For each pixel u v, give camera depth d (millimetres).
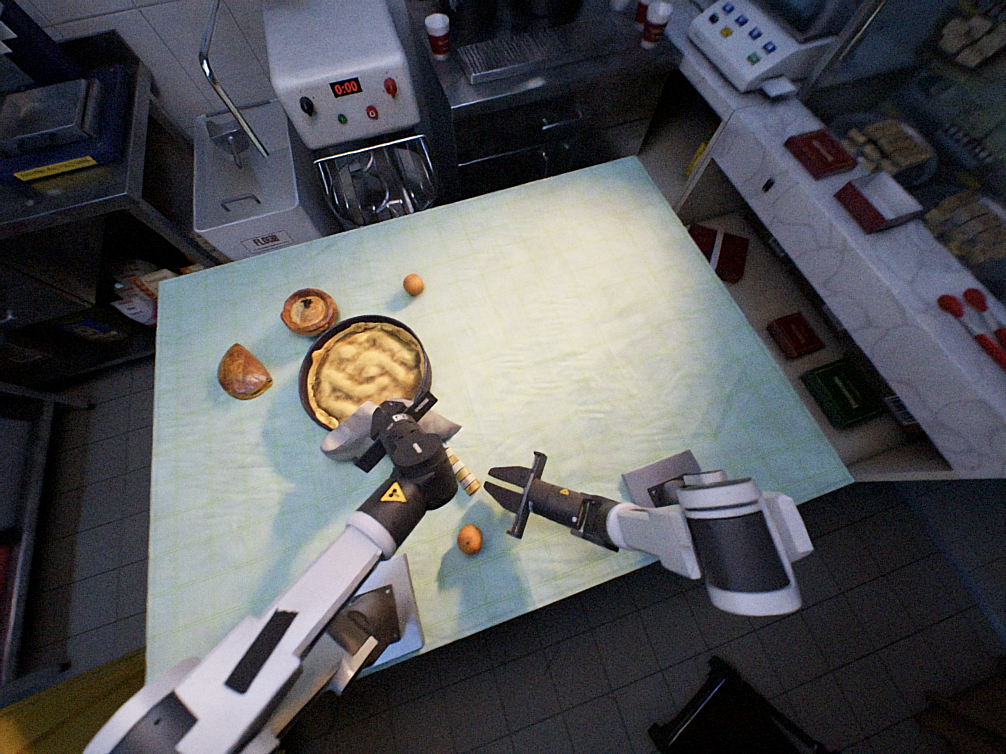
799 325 1129
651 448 683
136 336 1511
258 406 729
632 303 802
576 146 1230
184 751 193
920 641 1220
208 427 715
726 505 262
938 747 1117
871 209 745
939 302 695
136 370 1658
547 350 763
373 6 958
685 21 1077
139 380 1639
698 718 1079
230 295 831
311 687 351
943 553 1316
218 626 588
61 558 1368
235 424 716
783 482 655
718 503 265
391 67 893
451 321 794
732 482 277
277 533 640
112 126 928
